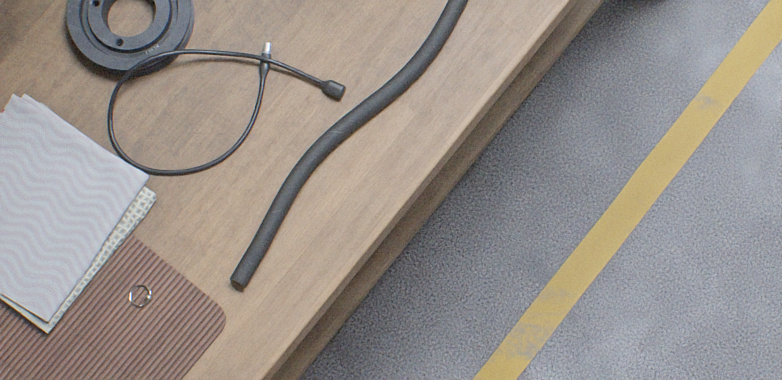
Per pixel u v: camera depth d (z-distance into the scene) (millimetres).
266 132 1982
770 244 2876
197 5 2014
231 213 1962
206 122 1985
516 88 2682
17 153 1960
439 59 2002
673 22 2957
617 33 2953
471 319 2847
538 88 2932
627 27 2955
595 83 2934
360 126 1984
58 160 1957
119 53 1982
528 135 2914
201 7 2014
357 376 2827
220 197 1966
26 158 1958
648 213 2887
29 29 2007
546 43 2697
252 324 1935
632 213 2886
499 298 2855
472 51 2004
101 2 1988
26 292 1923
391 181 1971
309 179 1971
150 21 2010
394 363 2832
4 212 1944
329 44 2005
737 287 2861
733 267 2868
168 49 1976
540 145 2910
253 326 1935
